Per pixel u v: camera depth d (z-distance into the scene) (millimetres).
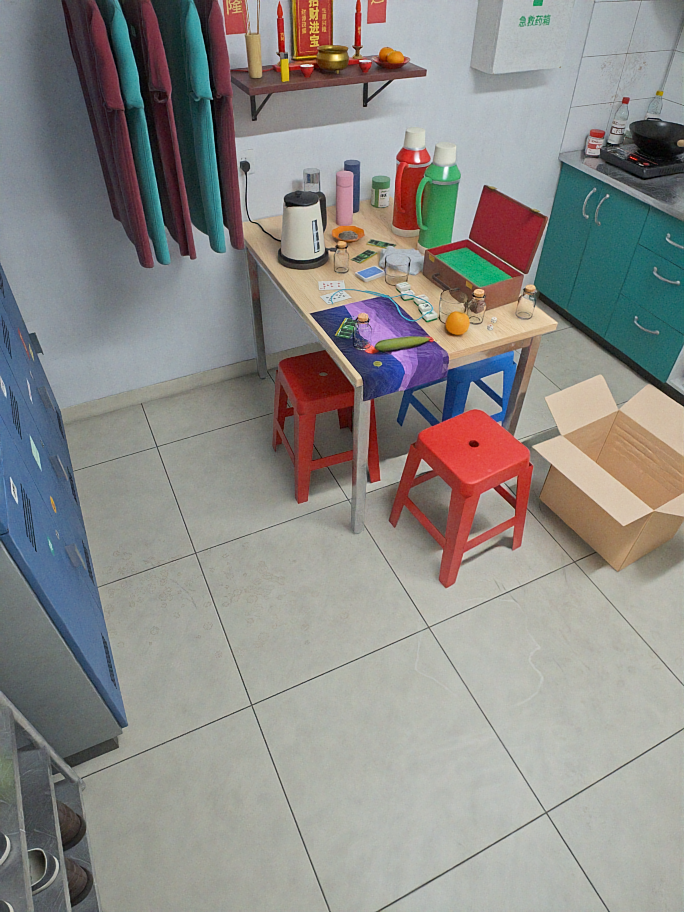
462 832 1522
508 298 1927
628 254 2684
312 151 2327
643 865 1467
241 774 1618
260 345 2719
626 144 2863
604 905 1408
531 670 1837
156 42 1468
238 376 2865
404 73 2011
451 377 2209
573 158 2778
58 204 2061
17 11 1683
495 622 1954
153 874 1449
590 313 3000
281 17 1896
